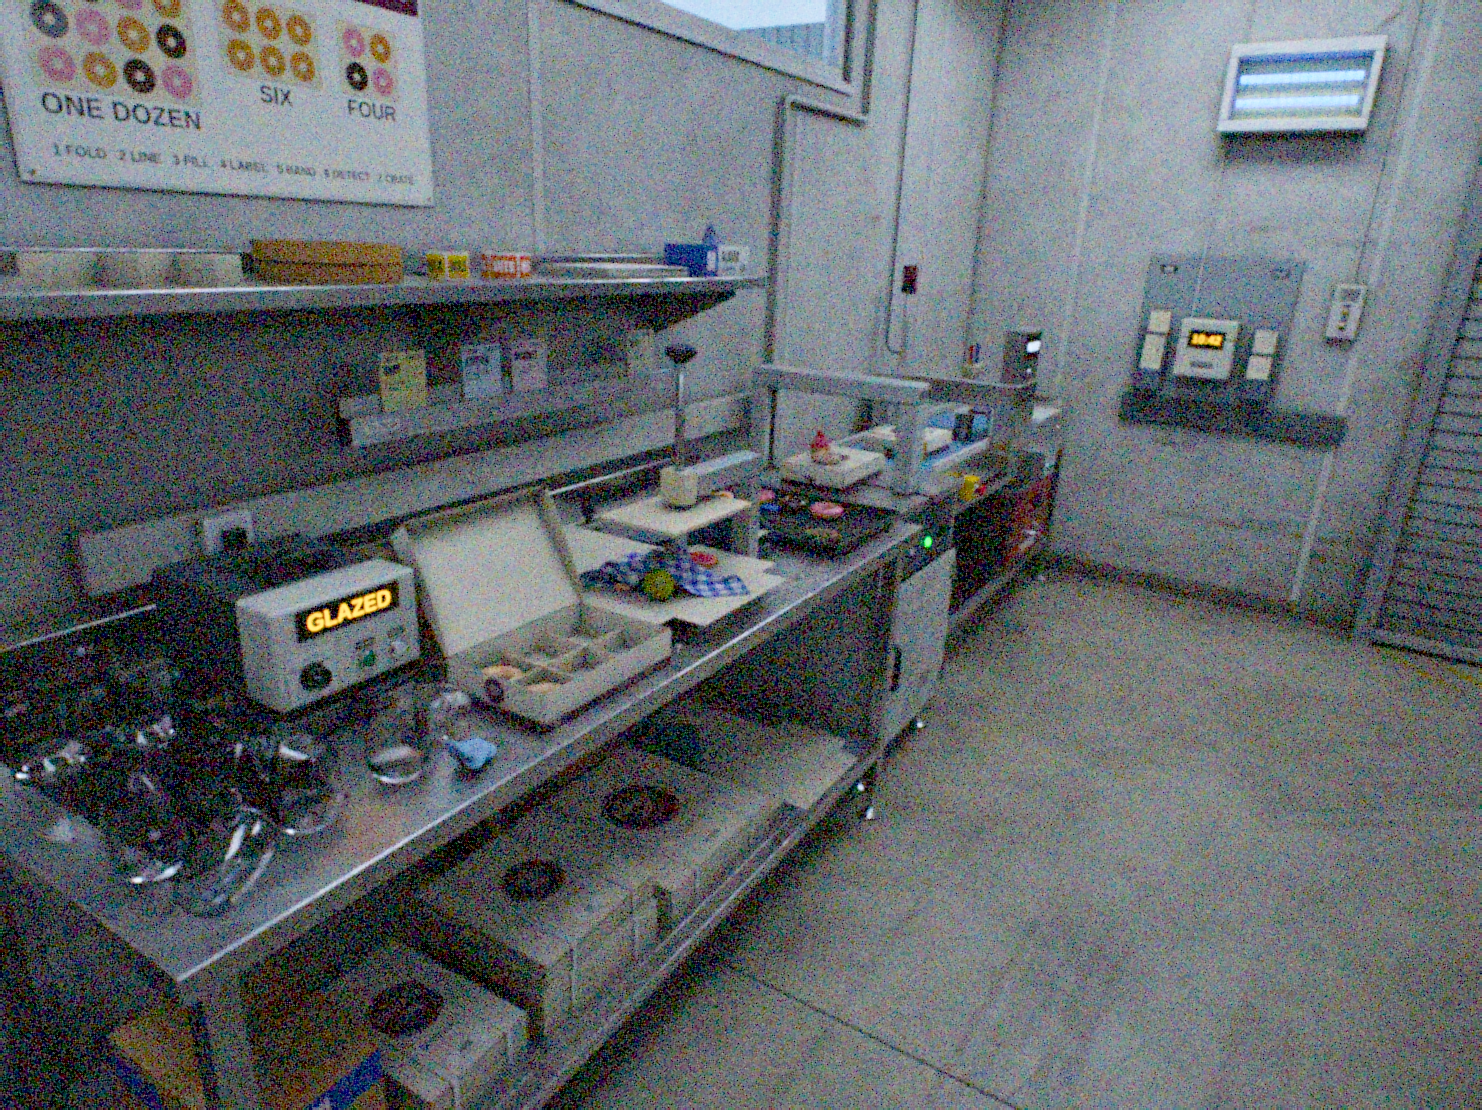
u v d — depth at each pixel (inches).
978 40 165.71
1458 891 100.98
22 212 53.00
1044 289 181.64
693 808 87.84
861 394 110.78
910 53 144.00
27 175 52.66
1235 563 176.18
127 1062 52.90
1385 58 146.10
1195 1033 81.07
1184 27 158.84
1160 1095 74.94
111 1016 67.13
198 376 63.13
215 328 63.43
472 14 75.63
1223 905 97.26
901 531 97.18
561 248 89.43
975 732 129.94
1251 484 171.33
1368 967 89.52
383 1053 60.54
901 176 148.73
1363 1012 84.11
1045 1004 83.52
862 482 115.71
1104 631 166.53
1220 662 155.74
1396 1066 78.58
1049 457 153.77
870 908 94.67
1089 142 170.95
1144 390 176.23
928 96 152.75
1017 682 145.49
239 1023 40.81
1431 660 159.95
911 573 120.31
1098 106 168.62
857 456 117.94
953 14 154.48
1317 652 161.36
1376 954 91.25
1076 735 130.26
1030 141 176.16
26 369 54.71
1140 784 118.86
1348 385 159.54
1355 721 137.57
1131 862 103.53
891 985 84.94
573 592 68.04
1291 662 156.89
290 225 66.39
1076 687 144.64
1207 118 160.45
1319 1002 85.03
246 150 62.52
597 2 86.28
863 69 132.45
